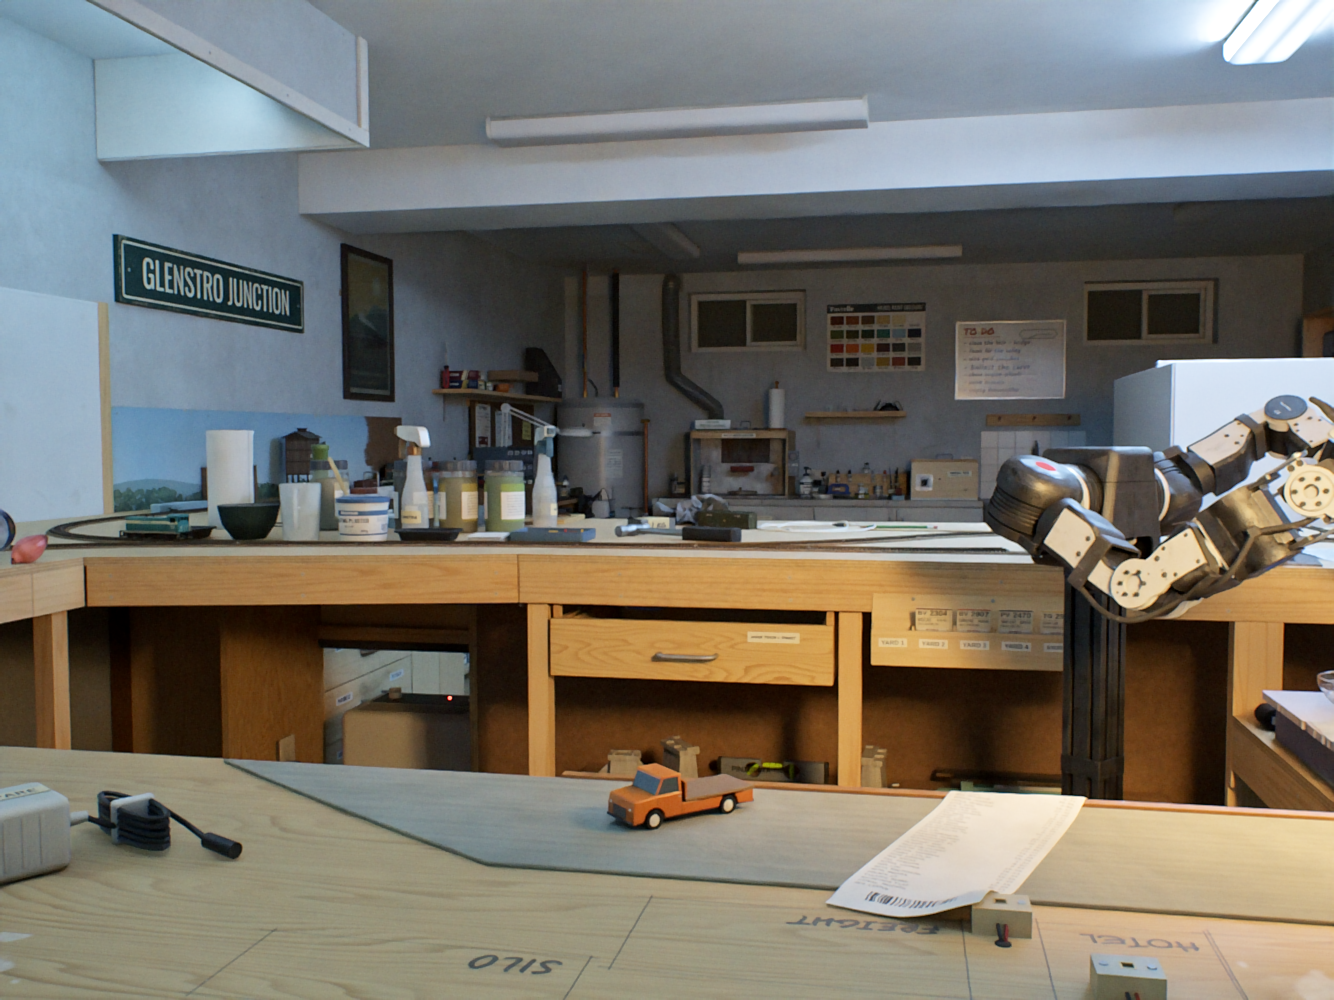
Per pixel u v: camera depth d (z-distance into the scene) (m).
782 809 0.658
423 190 4.284
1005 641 1.951
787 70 3.402
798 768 2.523
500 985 0.453
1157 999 0.432
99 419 3.288
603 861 0.578
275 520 2.481
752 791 0.659
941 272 7.278
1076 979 0.457
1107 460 1.602
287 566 2.128
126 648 3.425
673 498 7.055
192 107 3.232
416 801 0.674
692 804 0.637
